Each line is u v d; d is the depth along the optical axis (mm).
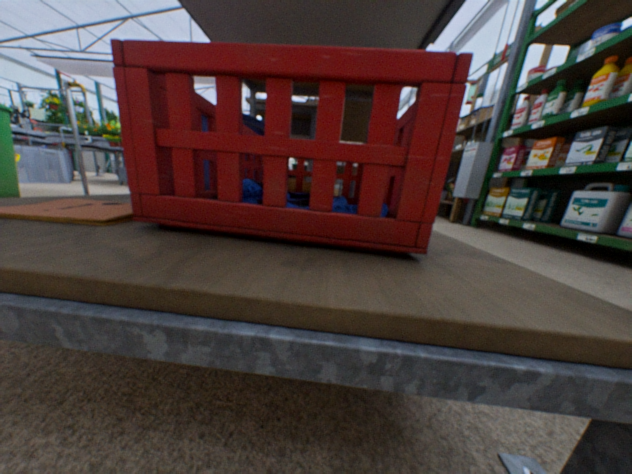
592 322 107
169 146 179
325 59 149
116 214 217
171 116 174
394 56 144
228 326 103
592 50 1101
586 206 1102
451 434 213
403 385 101
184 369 257
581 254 1138
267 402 228
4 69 5192
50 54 5339
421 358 96
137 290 106
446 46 3508
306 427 208
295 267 142
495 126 1706
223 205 184
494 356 100
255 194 284
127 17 4477
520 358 100
